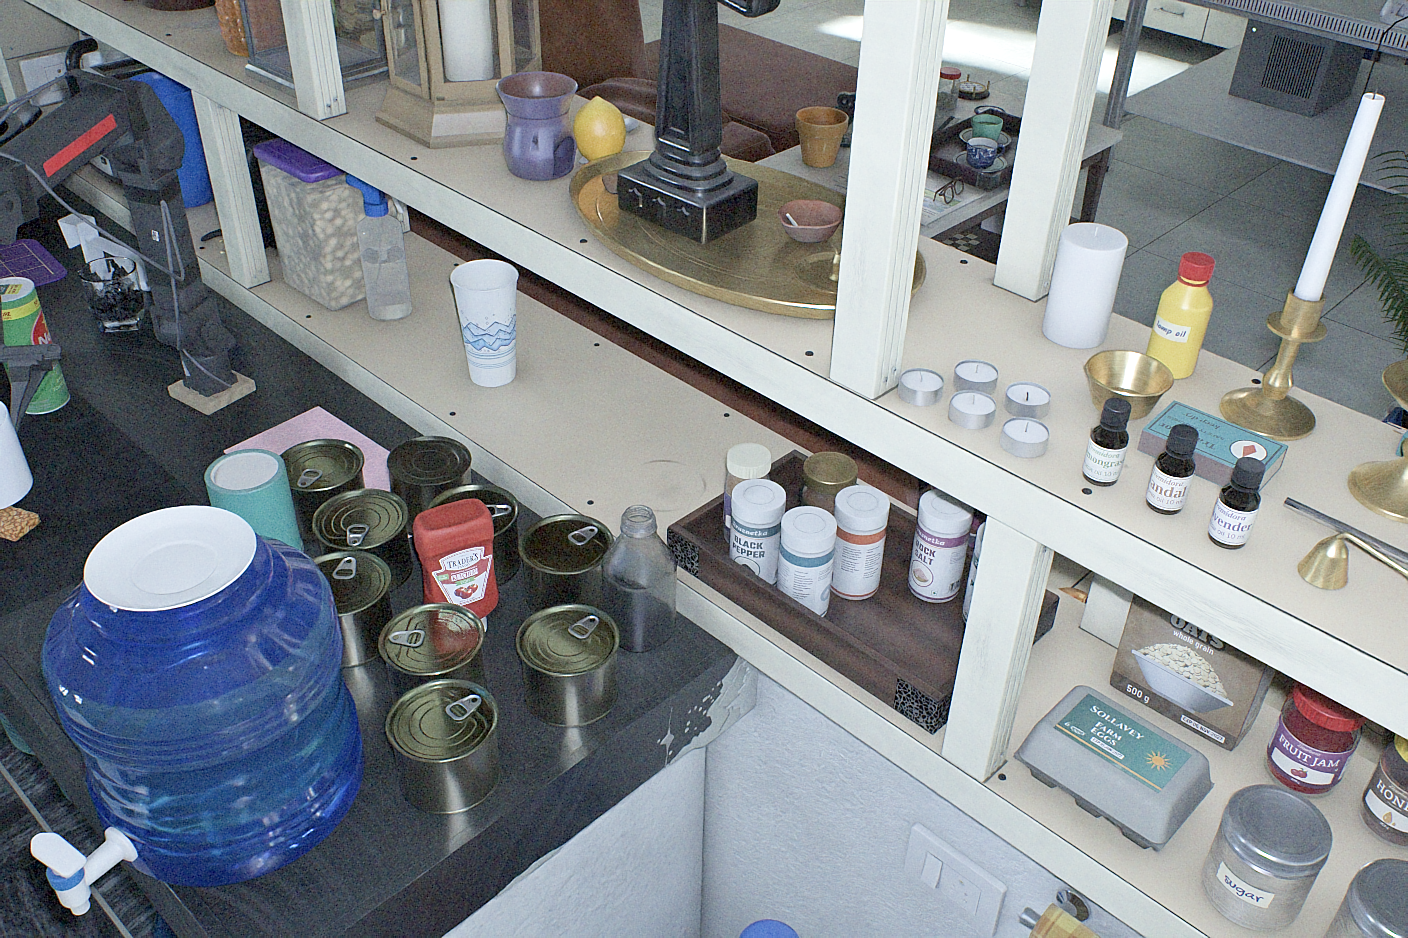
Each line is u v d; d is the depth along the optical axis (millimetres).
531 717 1361
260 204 2007
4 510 1589
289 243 1934
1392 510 1014
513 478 1645
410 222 2365
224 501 1370
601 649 1337
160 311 1712
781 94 3982
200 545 1130
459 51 1570
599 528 1499
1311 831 1087
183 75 1833
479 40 1569
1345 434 1111
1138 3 4283
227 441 1747
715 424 1725
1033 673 1365
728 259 1333
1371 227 4331
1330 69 4411
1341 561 936
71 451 1717
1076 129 1192
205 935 1147
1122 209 4389
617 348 1876
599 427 1711
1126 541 1000
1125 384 1154
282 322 1948
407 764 1226
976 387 1137
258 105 1711
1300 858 1064
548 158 1463
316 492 1534
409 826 1243
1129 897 1164
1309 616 921
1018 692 1199
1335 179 1001
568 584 1440
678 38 1289
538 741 1334
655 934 1783
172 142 1590
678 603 1492
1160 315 1155
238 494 1363
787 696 1486
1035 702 1331
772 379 1213
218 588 1068
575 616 1376
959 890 1393
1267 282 3986
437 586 1387
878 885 1517
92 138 1486
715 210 1342
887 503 1390
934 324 1244
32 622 1454
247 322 2003
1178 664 1278
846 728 1362
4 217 1374
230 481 1382
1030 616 1132
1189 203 4445
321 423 1781
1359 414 1137
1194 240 4211
